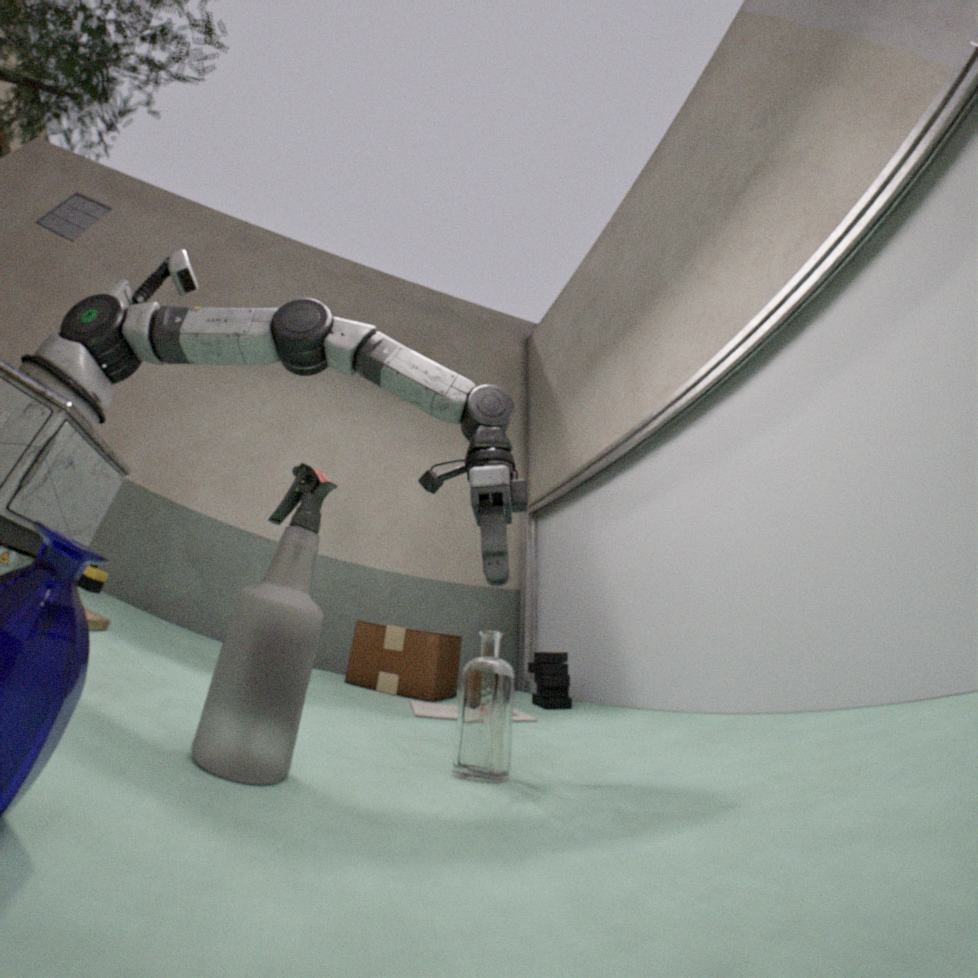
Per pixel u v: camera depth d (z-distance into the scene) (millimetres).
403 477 1290
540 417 1564
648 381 1005
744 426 597
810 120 704
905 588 244
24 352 916
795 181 717
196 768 119
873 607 265
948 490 252
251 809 99
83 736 95
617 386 1137
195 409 1139
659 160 1336
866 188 541
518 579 1135
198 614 708
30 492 261
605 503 886
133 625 421
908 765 88
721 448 627
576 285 1697
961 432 262
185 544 829
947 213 345
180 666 322
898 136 488
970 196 315
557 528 1040
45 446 291
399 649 629
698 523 598
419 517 1199
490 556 373
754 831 86
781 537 435
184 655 385
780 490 475
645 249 1254
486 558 371
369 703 444
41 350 375
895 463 327
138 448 950
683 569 575
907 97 474
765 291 724
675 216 1142
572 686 650
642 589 639
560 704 525
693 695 405
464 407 544
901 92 487
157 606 669
